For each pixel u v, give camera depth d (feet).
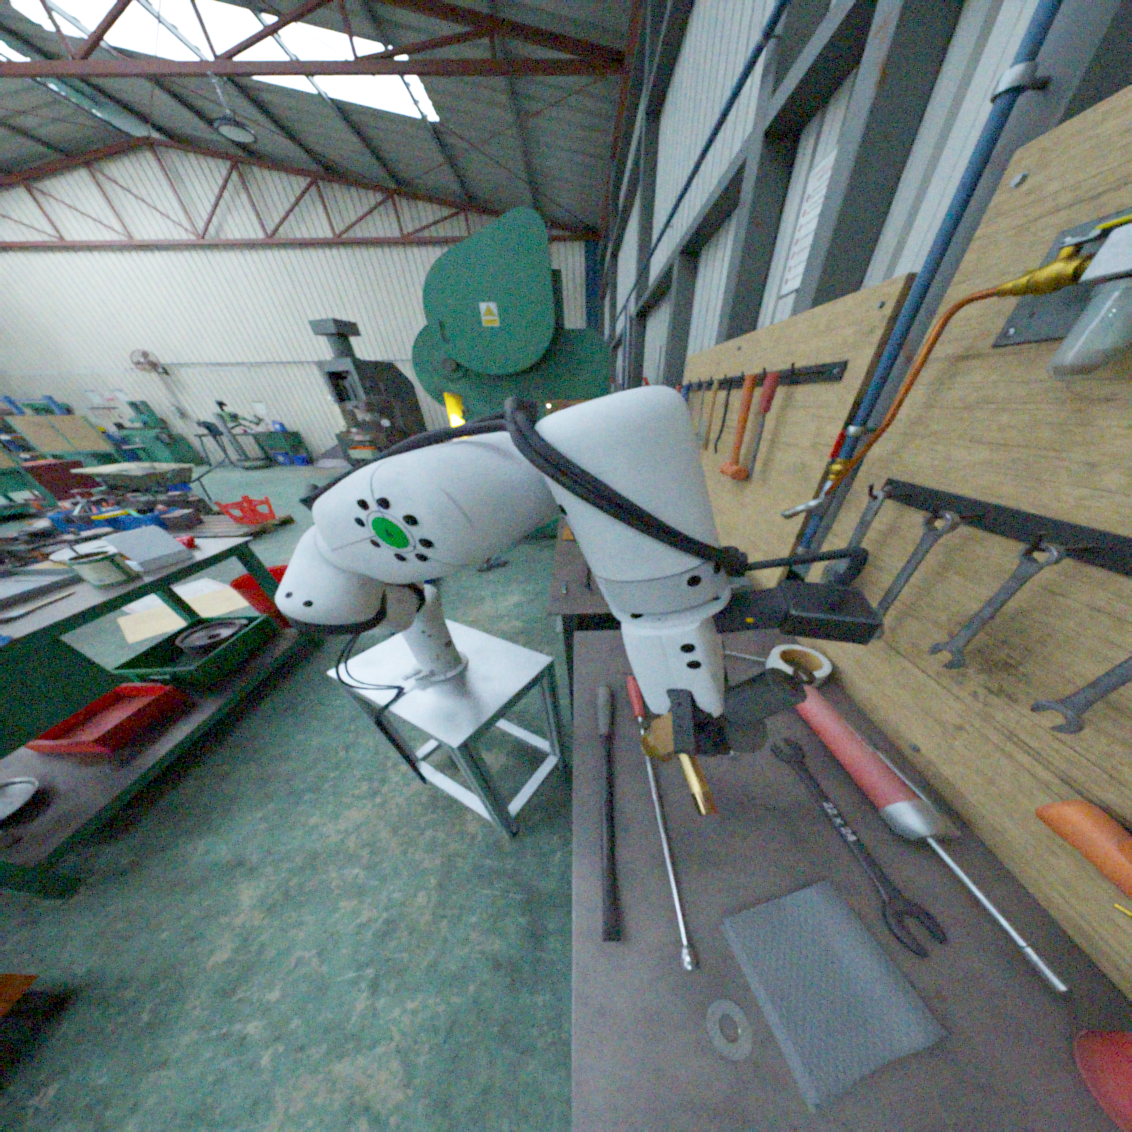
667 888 1.403
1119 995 1.137
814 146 2.961
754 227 3.486
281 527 12.974
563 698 5.323
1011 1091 0.984
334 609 1.059
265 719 5.057
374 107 13.371
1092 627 1.170
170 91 14.223
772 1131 0.936
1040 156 1.247
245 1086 2.333
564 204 18.030
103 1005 2.660
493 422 0.534
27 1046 2.494
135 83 14.150
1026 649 1.348
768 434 3.070
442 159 15.893
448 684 2.747
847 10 2.132
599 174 15.242
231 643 5.308
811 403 2.493
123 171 18.076
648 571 0.571
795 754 1.894
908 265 2.177
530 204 18.535
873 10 2.126
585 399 8.877
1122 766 1.118
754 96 3.819
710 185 5.133
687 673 0.664
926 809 1.500
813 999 1.130
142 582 3.932
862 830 1.579
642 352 10.304
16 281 20.652
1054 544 1.133
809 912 1.312
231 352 23.170
